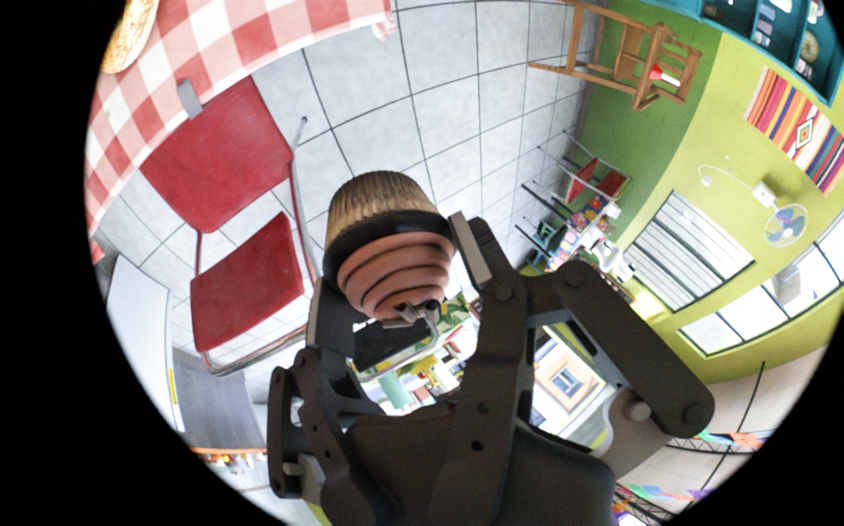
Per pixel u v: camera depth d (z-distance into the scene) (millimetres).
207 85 95
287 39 130
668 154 1539
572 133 2329
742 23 536
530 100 1581
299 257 1054
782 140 572
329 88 756
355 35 700
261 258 263
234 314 197
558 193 3041
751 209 931
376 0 160
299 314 1259
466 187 1689
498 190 2000
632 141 1815
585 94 2017
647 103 923
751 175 888
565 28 1356
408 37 838
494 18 1017
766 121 664
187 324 509
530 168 2146
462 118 1297
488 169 1734
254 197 397
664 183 1673
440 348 1160
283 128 705
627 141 1862
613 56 1577
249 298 220
